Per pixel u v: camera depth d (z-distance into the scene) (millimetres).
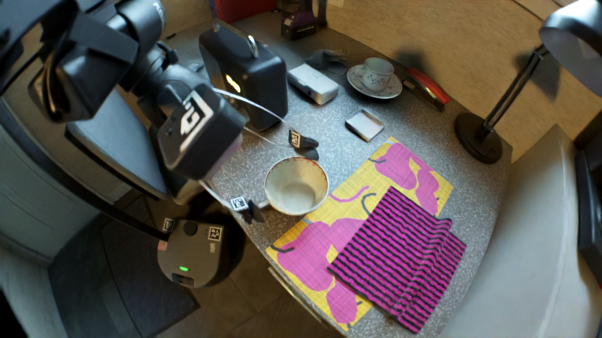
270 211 319
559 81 265
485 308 200
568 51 124
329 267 269
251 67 291
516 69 354
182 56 586
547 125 339
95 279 567
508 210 353
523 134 413
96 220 791
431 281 257
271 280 829
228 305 723
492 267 270
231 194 329
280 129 421
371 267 271
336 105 477
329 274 266
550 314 82
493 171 399
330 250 288
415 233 305
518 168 420
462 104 538
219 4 666
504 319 145
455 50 466
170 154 99
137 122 607
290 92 492
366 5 584
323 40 677
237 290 776
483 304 212
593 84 98
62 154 487
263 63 300
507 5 285
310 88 465
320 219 316
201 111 106
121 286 614
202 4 737
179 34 705
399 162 393
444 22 442
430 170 387
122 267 682
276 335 667
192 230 766
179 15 690
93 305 454
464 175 387
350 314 230
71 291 413
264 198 331
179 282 664
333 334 690
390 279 260
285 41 656
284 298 783
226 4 680
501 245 293
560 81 262
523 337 89
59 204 514
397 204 336
